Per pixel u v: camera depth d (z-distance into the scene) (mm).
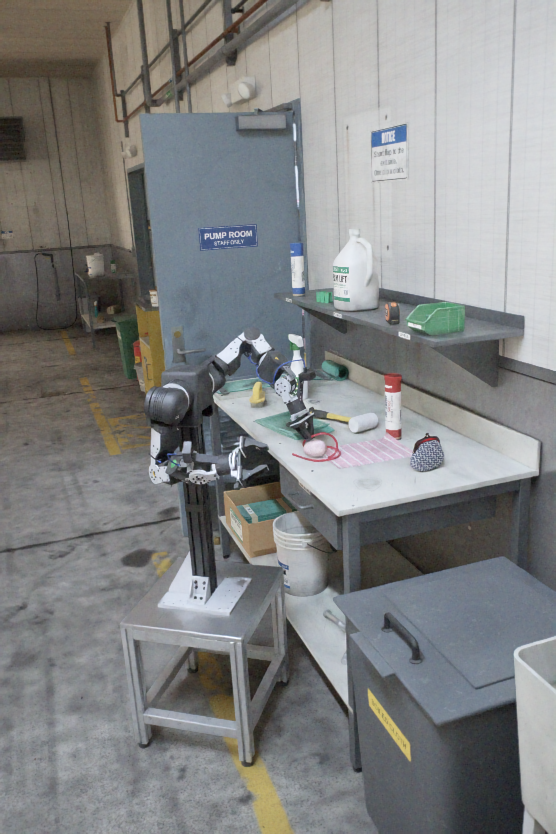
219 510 3572
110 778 2283
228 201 3532
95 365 8418
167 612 2318
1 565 3718
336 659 2423
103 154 10627
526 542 2240
